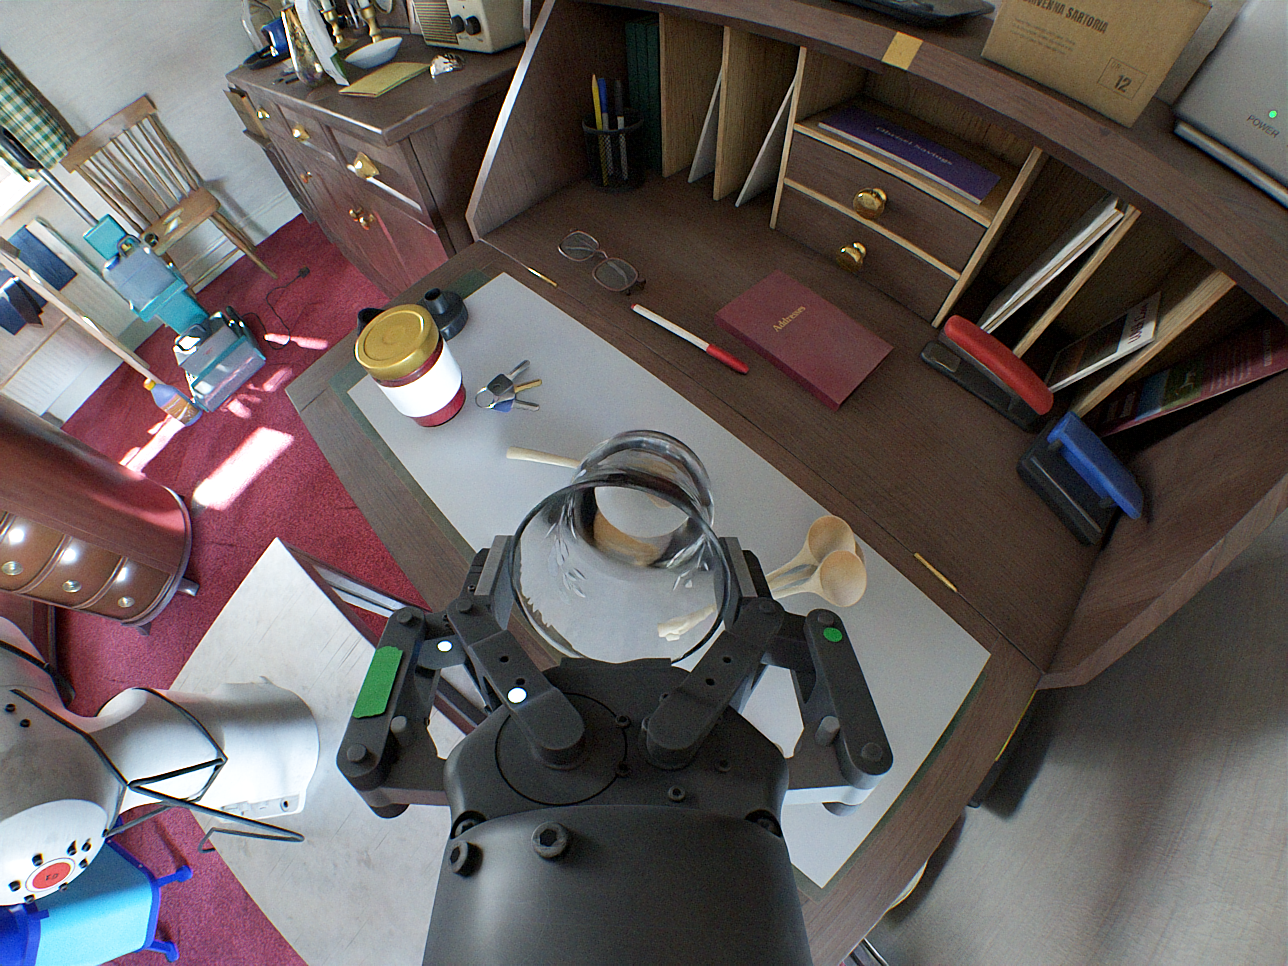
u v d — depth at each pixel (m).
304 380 0.496
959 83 0.236
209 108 1.314
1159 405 0.337
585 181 0.613
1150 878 0.314
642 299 0.505
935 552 0.379
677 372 0.463
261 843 0.435
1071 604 0.349
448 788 0.095
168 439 1.427
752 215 0.563
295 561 0.583
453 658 0.144
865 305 0.493
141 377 1.598
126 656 1.093
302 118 0.811
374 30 0.707
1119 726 0.515
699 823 0.069
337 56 0.594
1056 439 0.383
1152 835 0.348
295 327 1.588
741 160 0.548
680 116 0.534
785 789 0.100
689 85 0.501
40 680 0.215
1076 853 0.429
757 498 0.406
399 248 0.987
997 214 0.334
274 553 0.590
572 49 0.449
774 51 0.429
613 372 0.465
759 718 0.337
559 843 0.062
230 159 1.528
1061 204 0.378
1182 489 0.285
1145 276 0.352
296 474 1.314
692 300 0.501
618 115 0.505
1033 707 0.632
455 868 0.064
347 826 0.449
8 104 0.717
